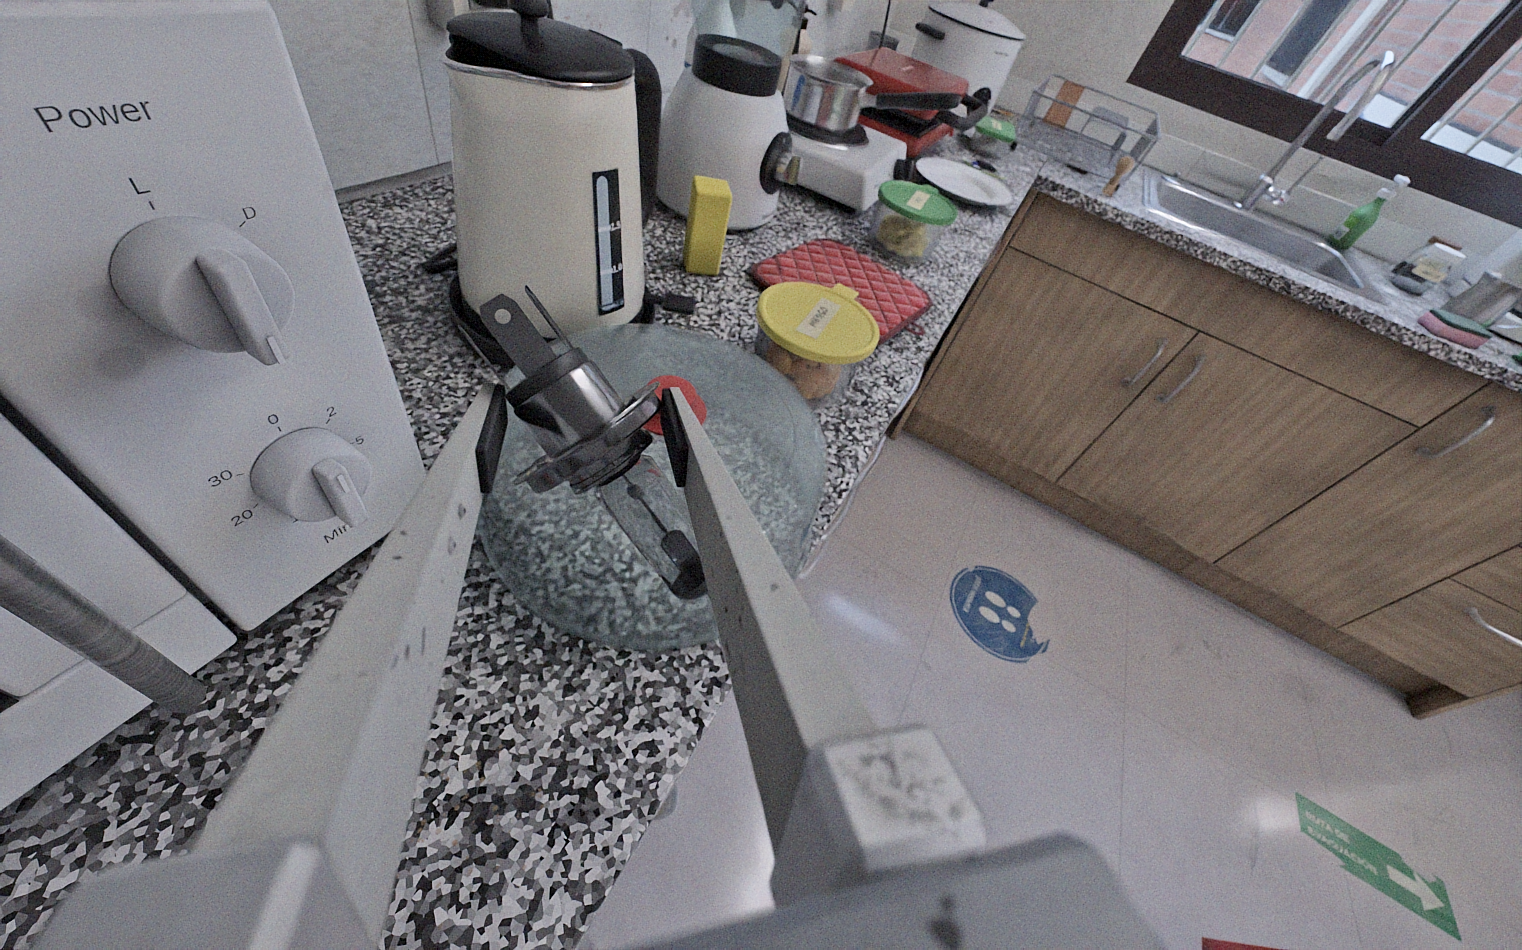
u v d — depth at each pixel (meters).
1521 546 1.272
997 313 1.517
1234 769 1.378
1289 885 1.219
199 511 0.227
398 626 0.064
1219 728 1.447
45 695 0.211
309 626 0.301
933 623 1.466
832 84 0.804
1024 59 1.589
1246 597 1.718
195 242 0.169
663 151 0.683
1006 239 1.402
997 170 1.206
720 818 1.063
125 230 0.167
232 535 0.245
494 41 0.345
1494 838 1.412
